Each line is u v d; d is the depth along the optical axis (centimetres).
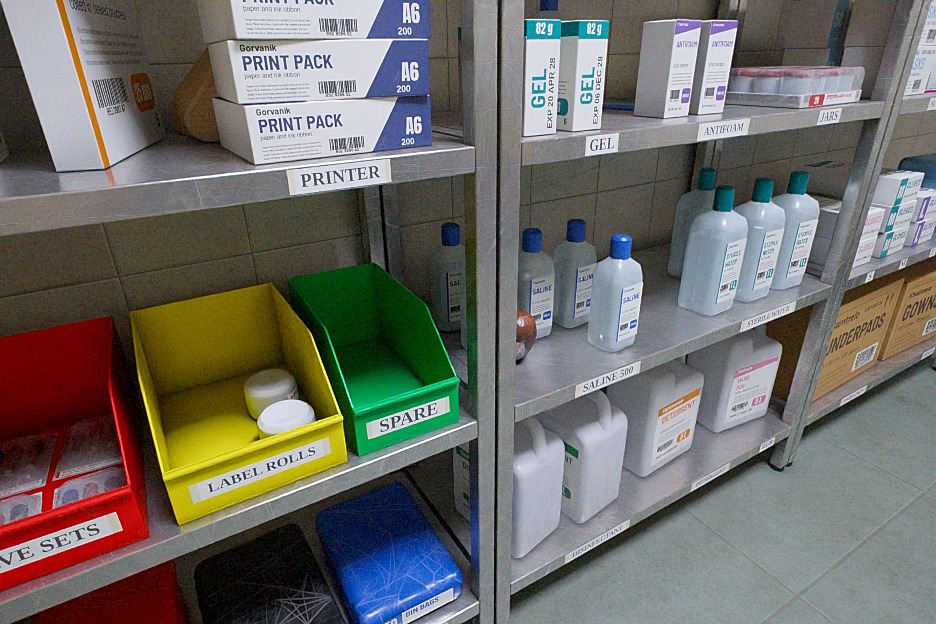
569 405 108.8
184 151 62.4
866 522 128.0
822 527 126.8
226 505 63.8
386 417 71.5
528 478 94.1
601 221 135.9
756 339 132.3
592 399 103.2
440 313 102.0
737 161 155.3
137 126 63.1
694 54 83.0
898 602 109.4
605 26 68.5
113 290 85.9
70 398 78.3
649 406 112.8
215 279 93.2
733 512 131.4
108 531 57.5
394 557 95.9
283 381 78.3
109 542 58.0
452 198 111.6
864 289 143.6
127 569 58.7
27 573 54.9
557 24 64.8
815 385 135.4
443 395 75.0
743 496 136.1
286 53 51.8
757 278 110.9
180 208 49.0
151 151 62.8
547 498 101.0
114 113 56.5
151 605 81.6
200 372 86.7
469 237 68.3
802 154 170.8
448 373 77.0
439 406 75.3
